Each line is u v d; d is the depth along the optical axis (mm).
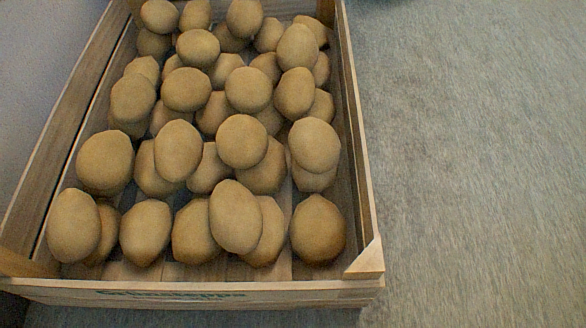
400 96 484
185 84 371
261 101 376
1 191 309
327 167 331
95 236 302
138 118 385
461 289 340
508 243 365
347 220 373
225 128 337
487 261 355
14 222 283
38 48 360
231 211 292
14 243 282
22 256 289
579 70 516
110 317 328
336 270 344
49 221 288
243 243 292
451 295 337
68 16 411
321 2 528
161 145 331
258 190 359
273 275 342
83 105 393
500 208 388
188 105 374
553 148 433
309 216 329
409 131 450
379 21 580
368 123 458
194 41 411
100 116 429
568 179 407
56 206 289
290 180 401
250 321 327
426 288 342
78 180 381
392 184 408
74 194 298
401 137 445
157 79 462
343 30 422
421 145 438
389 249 365
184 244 319
